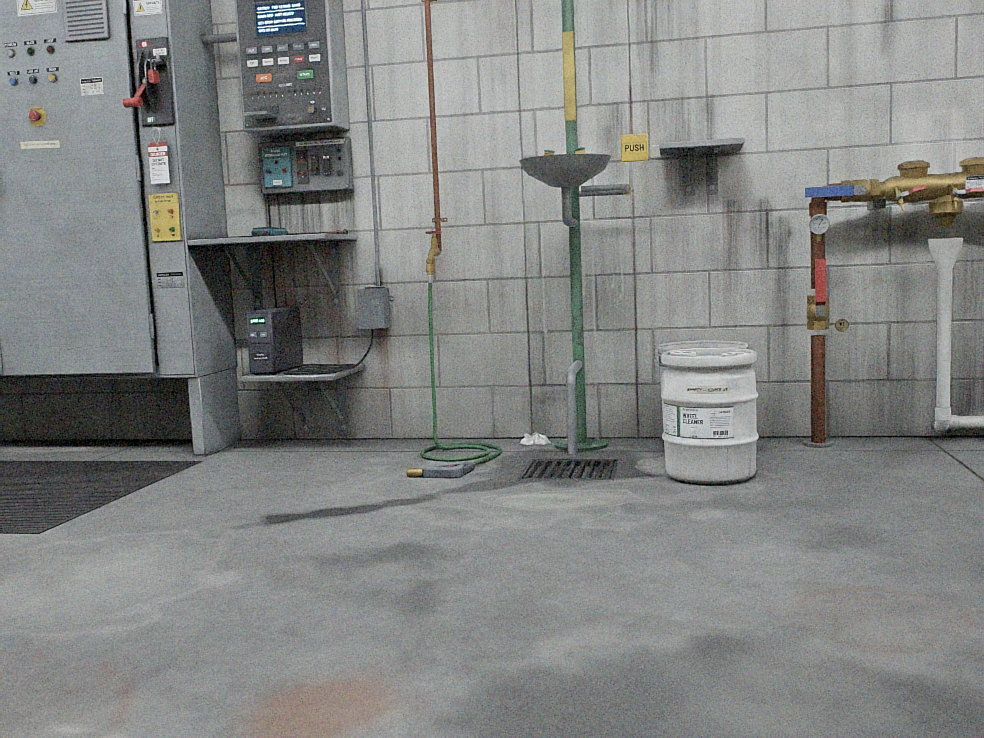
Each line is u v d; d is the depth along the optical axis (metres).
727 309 3.383
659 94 3.337
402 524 2.486
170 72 3.325
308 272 3.671
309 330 3.699
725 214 3.344
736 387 2.711
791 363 3.363
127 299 3.445
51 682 1.607
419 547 2.279
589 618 1.789
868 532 2.248
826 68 3.222
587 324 3.486
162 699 1.526
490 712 1.435
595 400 3.515
